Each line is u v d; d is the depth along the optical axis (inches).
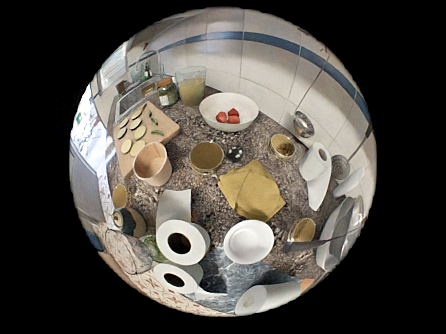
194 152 11.83
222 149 12.05
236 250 7.47
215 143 12.37
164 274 3.90
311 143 12.97
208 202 10.17
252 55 10.31
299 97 10.43
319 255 4.37
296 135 14.51
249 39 7.97
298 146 13.58
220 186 10.42
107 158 12.10
